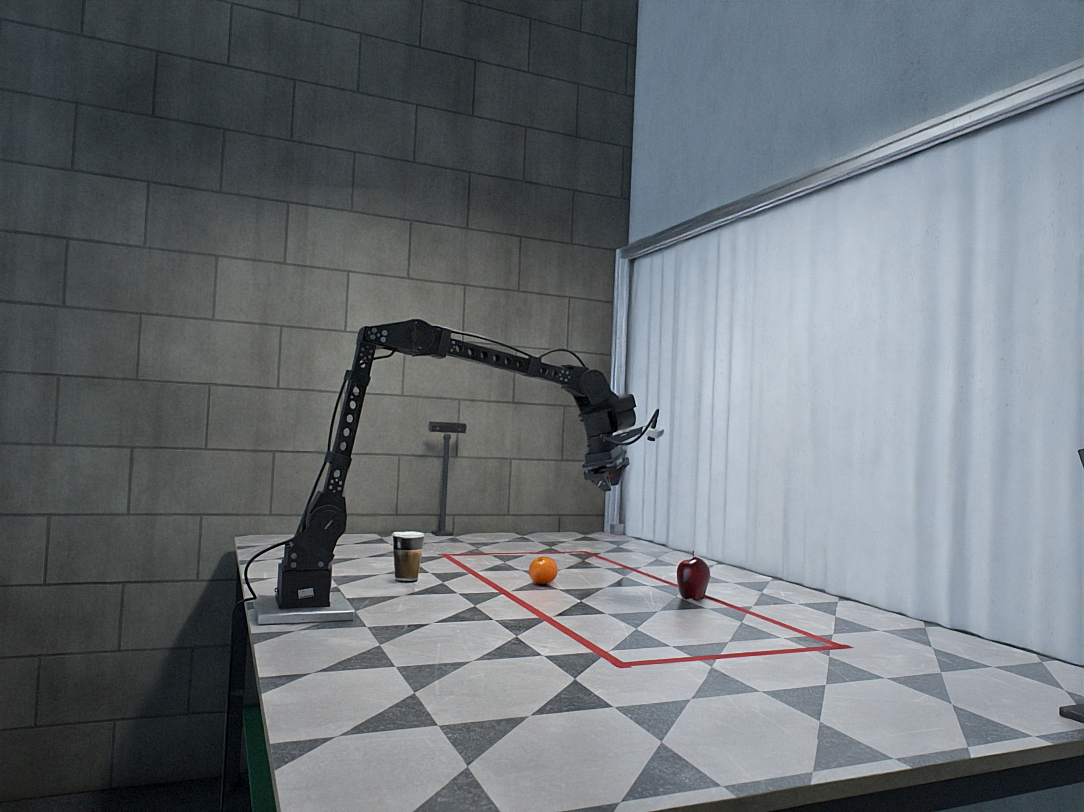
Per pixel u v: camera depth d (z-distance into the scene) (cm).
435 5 269.8
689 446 248.8
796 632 147.5
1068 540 136.5
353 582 175.1
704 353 241.9
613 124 295.7
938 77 170.5
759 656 129.9
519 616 150.2
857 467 182.8
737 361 226.3
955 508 157.5
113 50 231.6
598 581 189.4
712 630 146.1
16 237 221.4
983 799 93.2
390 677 110.6
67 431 225.4
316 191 253.3
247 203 245.2
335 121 256.1
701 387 242.3
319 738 88.2
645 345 277.5
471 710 99.1
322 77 254.7
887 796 87.4
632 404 170.5
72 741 224.5
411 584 175.8
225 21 243.7
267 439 246.2
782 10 220.9
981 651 139.7
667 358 263.8
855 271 187.2
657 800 76.9
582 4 291.6
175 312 236.8
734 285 229.1
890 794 87.6
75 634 225.2
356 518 256.4
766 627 150.4
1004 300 150.6
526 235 281.3
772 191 209.0
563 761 85.0
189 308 238.3
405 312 263.8
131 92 233.2
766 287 216.6
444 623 142.3
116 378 230.4
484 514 273.3
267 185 247.6
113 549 229.3
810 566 194.6
